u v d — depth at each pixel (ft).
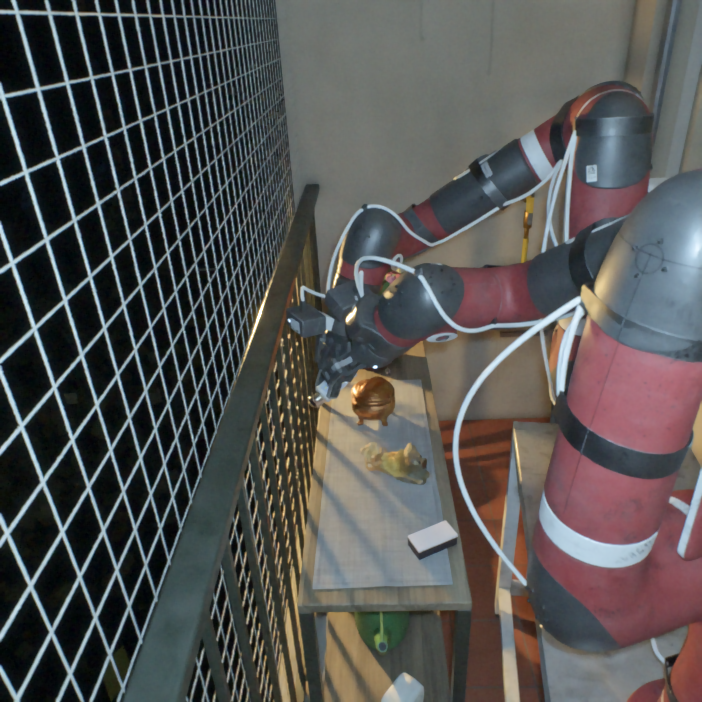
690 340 1.356
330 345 3.613
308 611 3.244
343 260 3.362
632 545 1.734
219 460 2.602
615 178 2.668
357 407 4.512
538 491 4.049
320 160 6.879
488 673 5.277
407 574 3.362
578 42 6.252
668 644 3.036
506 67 6.378
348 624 4.958
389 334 2.744
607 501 1.655
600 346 1.530
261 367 3.295
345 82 6.476
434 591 3.258
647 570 1.919
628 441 1.541
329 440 4.475
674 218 1.322
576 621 1.949
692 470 4.158
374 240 3.271
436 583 3.299
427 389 5.031
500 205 3.393
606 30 6.194
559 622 2.000
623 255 1.432
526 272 2.563
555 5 6.094
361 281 3.055
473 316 2.626
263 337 3.611
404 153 6.825
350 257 3.324
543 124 3.236
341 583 3.330
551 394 3.344
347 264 3.356
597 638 1.966
